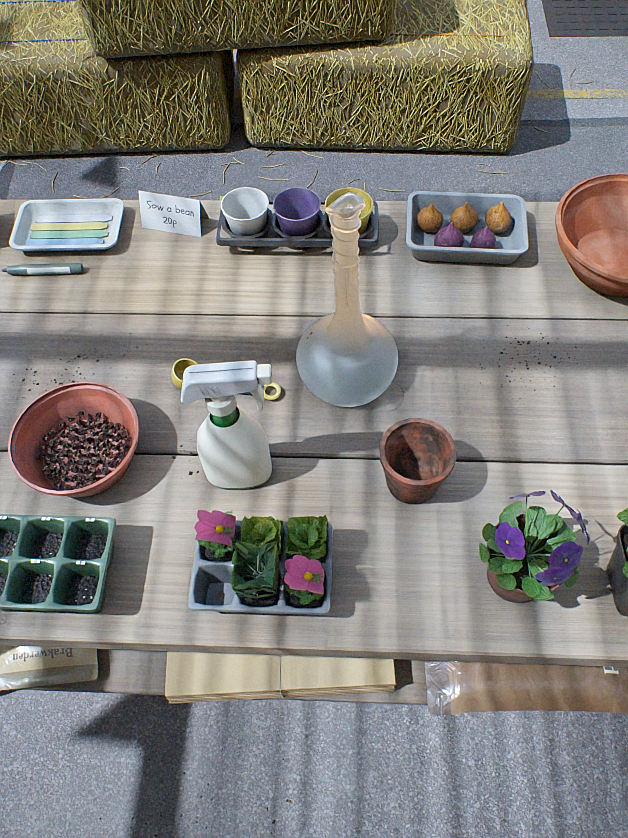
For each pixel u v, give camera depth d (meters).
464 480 0.902
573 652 0.790
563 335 1.014
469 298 1.054
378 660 1.298
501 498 0.887
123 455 0.911
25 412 0.911
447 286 1.067
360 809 1.406
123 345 1.030
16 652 1.338
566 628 0.803
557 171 2.328
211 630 0.815
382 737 1.471
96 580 0.825
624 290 0.993
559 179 2.308
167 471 0.922
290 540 0.799
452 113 2.244
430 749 1.457
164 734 1.488
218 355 1.015
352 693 1.323
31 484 0.853
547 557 0.755
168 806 1.419
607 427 0.935
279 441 0.939
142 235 1.143
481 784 1.421
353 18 2.044
